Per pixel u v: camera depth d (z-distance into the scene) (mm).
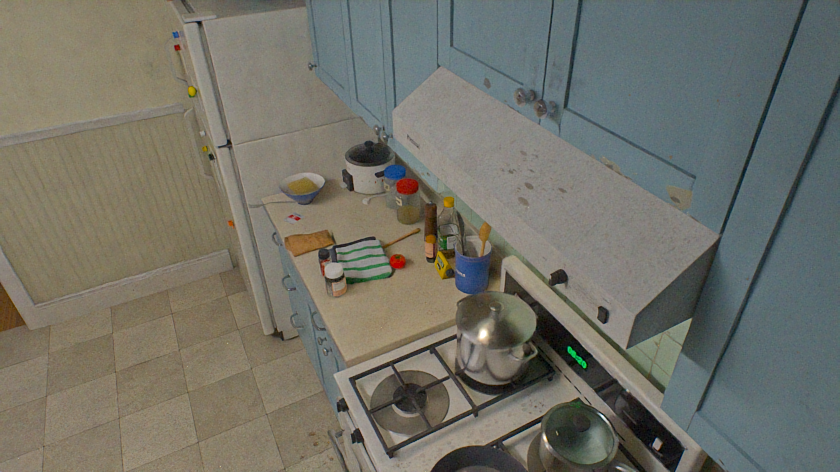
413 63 1390
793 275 641
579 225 834
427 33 1261
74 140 2639
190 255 3240
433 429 1428
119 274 3092
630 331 732
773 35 577
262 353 2846
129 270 3108
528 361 1566
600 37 805
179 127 2839
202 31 1966
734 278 706
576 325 1475
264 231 2495
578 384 1525
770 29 578
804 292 635
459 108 1141
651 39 726
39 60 2412
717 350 764
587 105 869
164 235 3100
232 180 2296
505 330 1470
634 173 809
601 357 1394
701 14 652
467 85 1171
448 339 1685
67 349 2885
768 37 582
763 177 632
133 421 2521
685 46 683
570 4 829
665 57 714
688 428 860
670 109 730
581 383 1510
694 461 1199
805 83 562
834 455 659
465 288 1848
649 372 1389
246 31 2025
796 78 569
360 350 1662
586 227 826
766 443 744
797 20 554
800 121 577
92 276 3024
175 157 2908
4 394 2654
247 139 2236
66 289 2992
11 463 2357
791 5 553
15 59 2370
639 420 1324
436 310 1798
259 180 2354
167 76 2689
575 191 873
